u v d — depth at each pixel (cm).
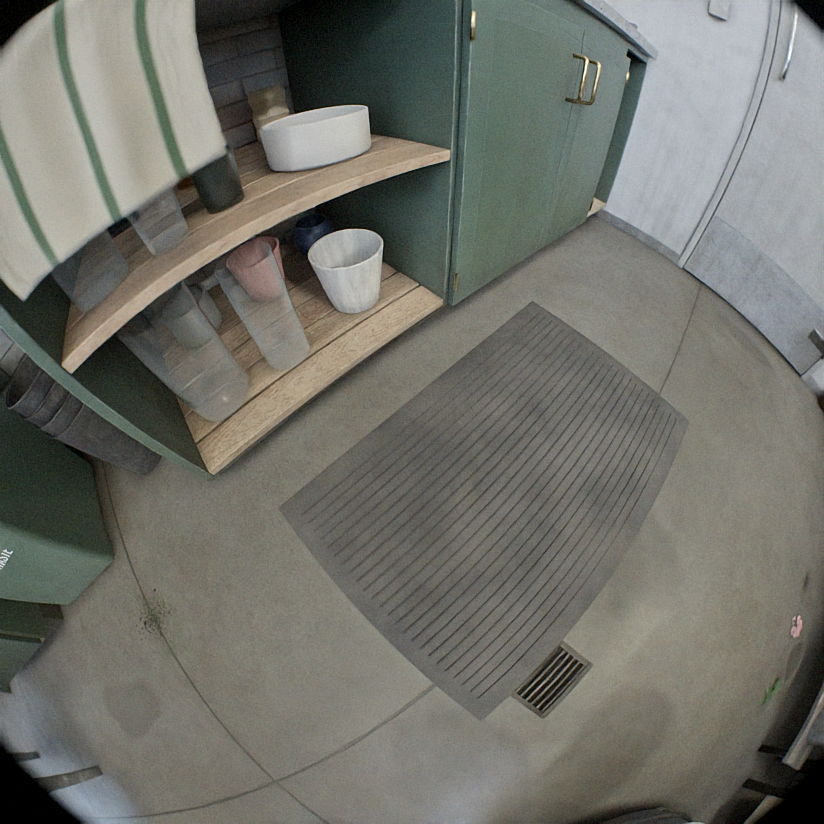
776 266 67.9
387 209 67.6
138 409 38.5
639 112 75.6
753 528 50.8
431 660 44.6
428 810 25.1
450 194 51.8
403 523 58.5
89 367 28.4
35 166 6.5
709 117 54.3
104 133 9.6
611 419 69.2
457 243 61.0
